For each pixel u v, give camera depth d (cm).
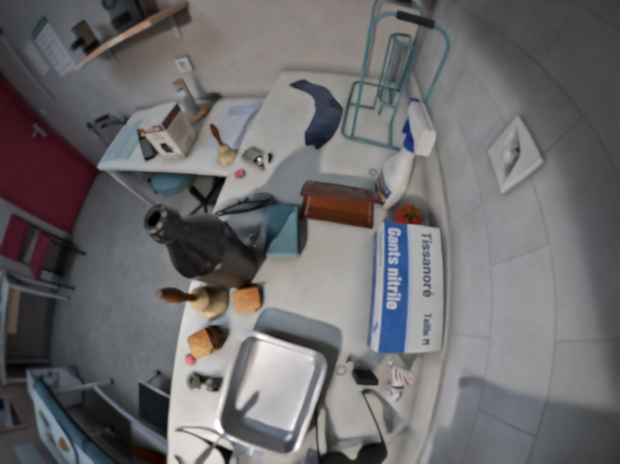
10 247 58.1
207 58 63.4
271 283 38.5
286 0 41.5
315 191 38.6
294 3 42.5
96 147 128.3
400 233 34.5
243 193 46.1
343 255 40.3
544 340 10.1
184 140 66.1
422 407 25.1
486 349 18.0
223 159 65.5
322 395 30.3
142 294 121.6
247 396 29.8
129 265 130.0
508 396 11.3
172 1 36.5
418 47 48.6
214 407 28.7
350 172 47.6
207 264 22.7
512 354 13.5
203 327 35.1
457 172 33.0
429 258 32.6
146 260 131.7
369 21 44.9
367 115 55.7
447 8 26.7
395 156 33.7
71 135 107.5
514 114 16.9
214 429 26.6
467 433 13.7
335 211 43.3
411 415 27.0
